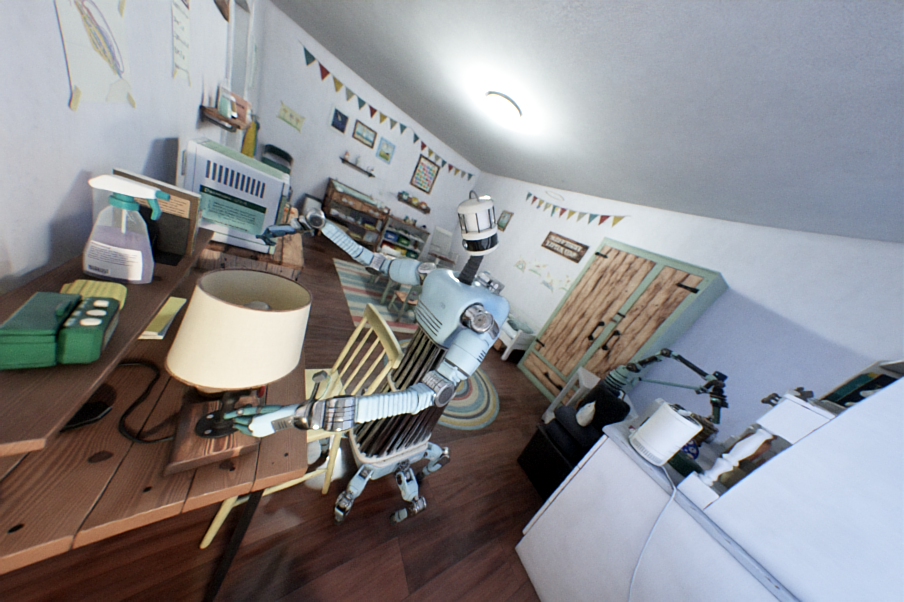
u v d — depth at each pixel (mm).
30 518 468
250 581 978
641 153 2257
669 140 1958
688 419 1060
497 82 2314
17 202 567
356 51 3400
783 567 872
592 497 1214
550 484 1787
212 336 451
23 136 555
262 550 1042
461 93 2858
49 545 457
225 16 1619
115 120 781
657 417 1103
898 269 2114
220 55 1680
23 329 430
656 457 1087
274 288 597
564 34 1561
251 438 619
